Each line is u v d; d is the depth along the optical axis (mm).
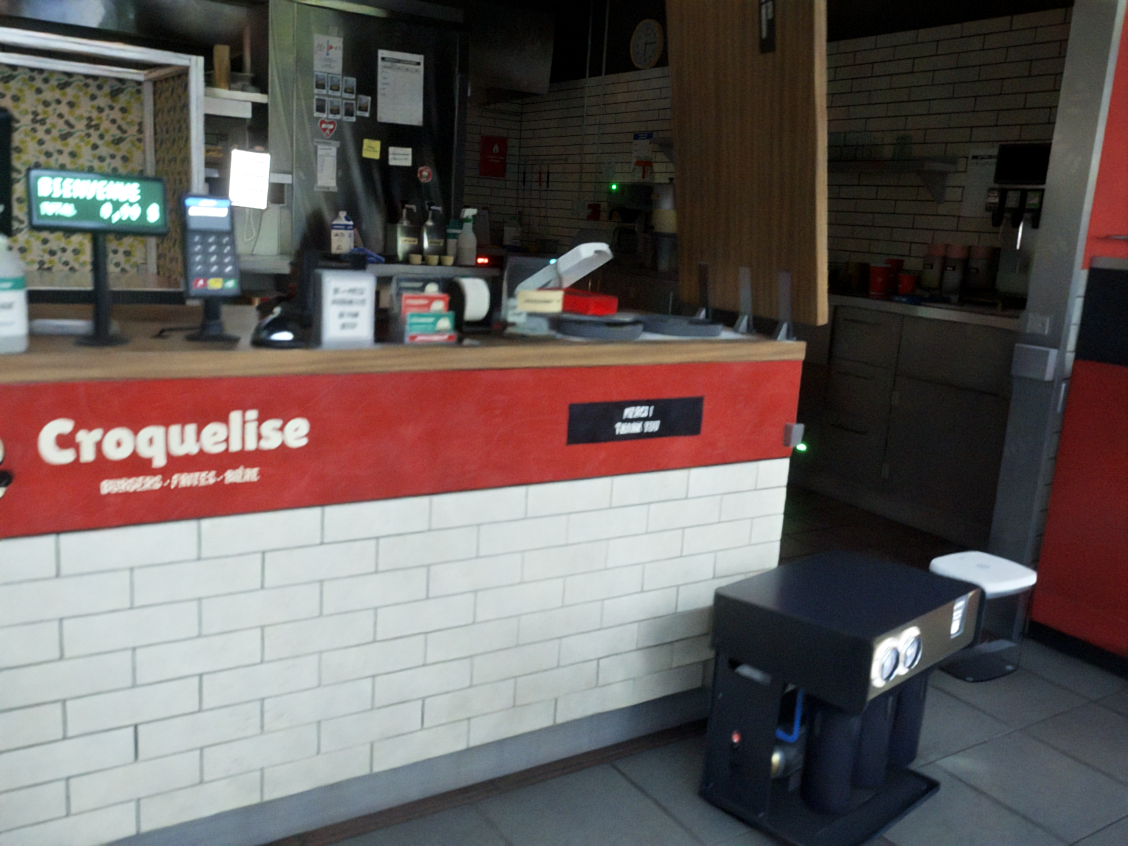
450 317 1735
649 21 6199
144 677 1548
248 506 1579
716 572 2189
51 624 1457
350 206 4257
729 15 2126
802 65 1985
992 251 4203
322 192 4179
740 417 2128
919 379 4035
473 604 1855
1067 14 3977
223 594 1597
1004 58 4219
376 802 1879
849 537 3803
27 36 2516
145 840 1647
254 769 1682
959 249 4295
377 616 1750
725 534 2180
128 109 3215
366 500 1700
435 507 1768
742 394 2117
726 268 2320
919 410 3860
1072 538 2753
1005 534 2897
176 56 2721
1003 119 4238
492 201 7709
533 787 1999
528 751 2056
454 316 1922
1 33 2483
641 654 2117
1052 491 2796
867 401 4076
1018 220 3875
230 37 5458
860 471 4127
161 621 1544
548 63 6523
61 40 2556
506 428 1812
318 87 4080
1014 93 4192
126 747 1555
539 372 1826
